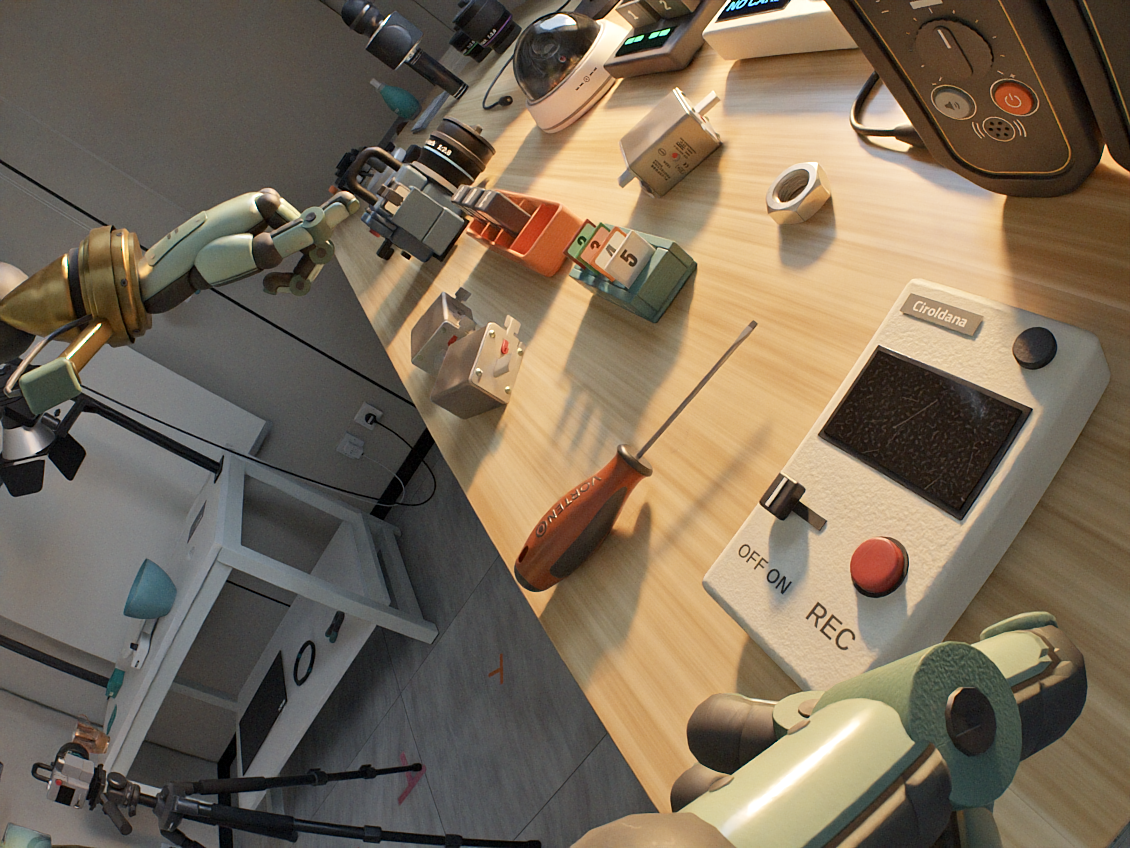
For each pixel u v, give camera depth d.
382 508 2.776
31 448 1.561
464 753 1.709
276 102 2.070
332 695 2.435
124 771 1.802
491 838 1.481
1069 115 0.159
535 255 0.440
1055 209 0.194
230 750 2.902
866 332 0.237
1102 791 0.118
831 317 0.253
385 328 0.712
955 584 0.152
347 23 0.973
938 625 0.157
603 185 0.468
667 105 0.383
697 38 0.449
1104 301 0.169
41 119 1.759
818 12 0.306
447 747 1.774
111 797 1.063
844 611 0.167
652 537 0.272
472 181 0.670
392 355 0.646
